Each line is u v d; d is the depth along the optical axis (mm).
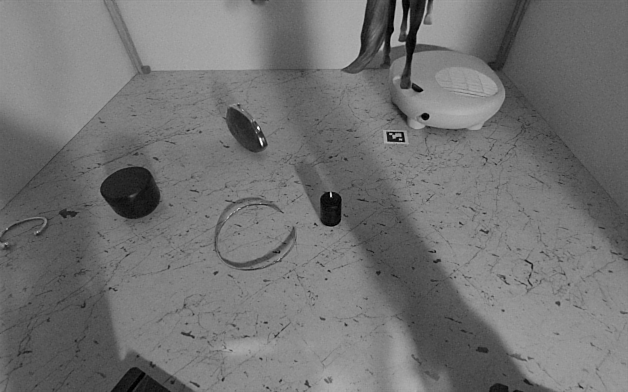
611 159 547
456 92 637
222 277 460
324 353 383
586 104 602
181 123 756
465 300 425
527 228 506
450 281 445
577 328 395
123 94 868
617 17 538
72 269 477
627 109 518
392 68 759
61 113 694
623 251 471
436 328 400
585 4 607
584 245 481
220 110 793
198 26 873
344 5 820
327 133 709
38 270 478
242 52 919
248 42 898
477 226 512
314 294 437
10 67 583
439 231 507
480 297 427
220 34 885
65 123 705
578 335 389
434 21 839
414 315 413
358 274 457
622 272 447
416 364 372
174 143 699
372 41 246
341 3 817
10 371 379
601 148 568
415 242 494
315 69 944
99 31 805
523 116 734
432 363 372
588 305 415
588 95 598
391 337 394
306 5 824
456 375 362
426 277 451
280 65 942
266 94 844
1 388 366
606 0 560
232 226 527
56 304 438
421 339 391
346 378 363
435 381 359
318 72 929
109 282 460
